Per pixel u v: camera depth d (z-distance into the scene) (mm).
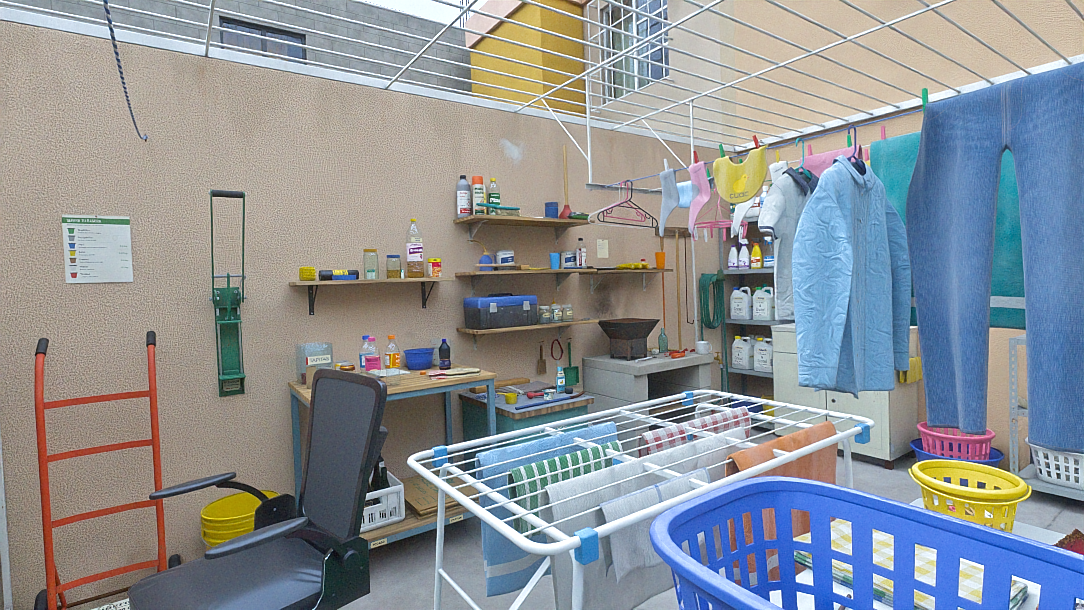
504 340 3321
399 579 2343
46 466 1967
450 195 3107
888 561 964
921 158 1573
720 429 1422
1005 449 3250
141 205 2279
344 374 1806
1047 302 1363
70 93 2146
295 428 2586
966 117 1507
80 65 2164
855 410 3528
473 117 3191
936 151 1576
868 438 1280
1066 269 1335
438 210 3064
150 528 2301
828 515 776
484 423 2922
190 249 2380
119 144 2236
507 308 3049
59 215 2129
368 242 2834
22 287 2068
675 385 3799
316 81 2682
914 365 3427
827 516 777
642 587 1080
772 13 4353
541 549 754
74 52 2153
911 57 3561
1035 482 2849
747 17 4540
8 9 2042
